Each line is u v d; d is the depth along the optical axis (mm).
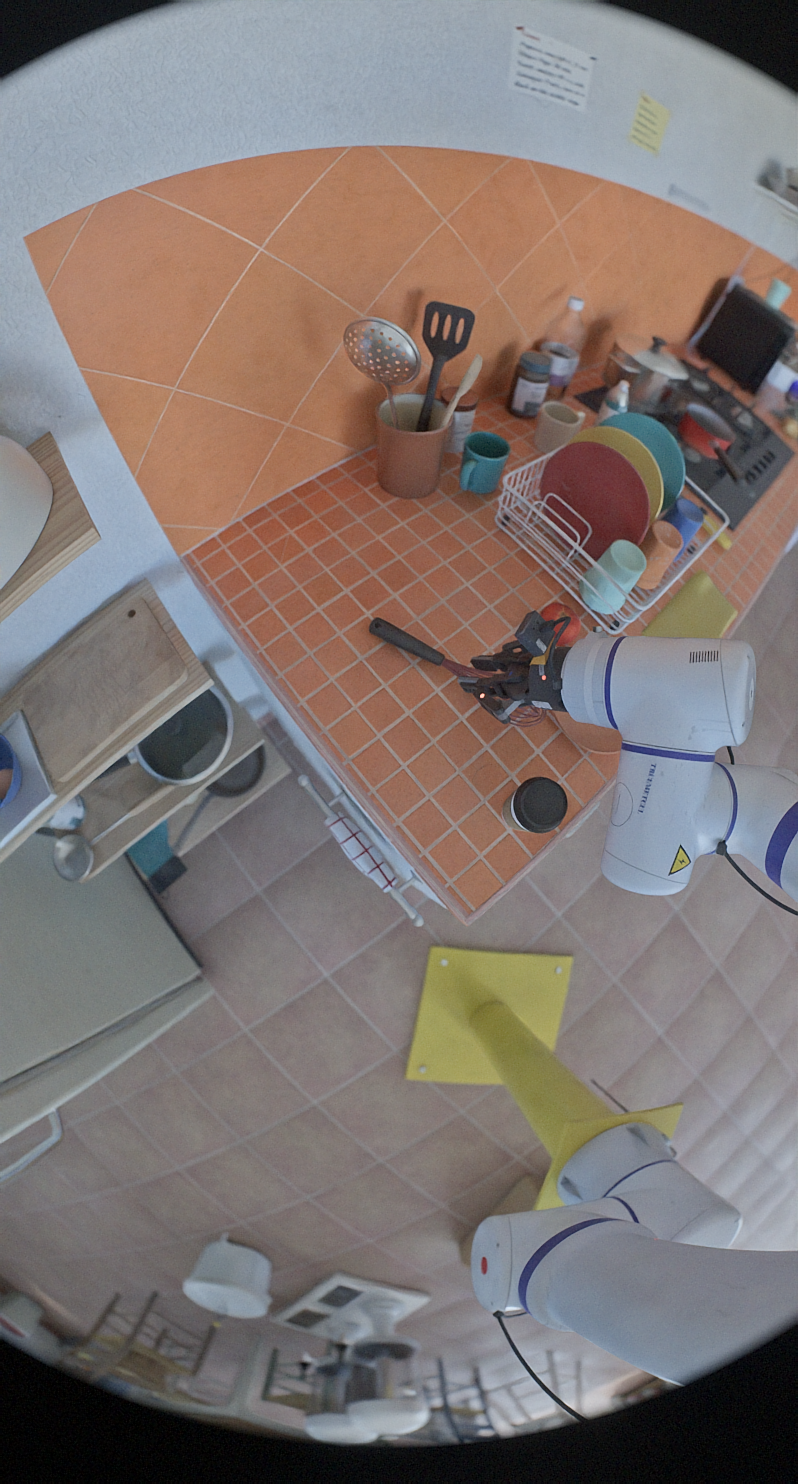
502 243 489
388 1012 1288
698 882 1431
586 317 776
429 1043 1242
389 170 297
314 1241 908
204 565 708
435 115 222
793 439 1010
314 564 711
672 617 704
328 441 723
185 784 888
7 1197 716
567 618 429
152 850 1183
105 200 179
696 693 340
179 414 491
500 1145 1105
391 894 691
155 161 169
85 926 859
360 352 443
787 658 1768
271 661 656
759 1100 1062
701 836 357
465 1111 1161
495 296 605
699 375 1000
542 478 674
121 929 998
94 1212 821
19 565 308
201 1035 1224
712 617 710
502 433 839
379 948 1359
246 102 140
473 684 591
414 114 216
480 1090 1190
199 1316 578
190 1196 952
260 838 1462
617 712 413
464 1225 955
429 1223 963
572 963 1344
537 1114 632
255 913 1380
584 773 616
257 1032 1244
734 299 804
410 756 617
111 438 455
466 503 764
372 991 1311
